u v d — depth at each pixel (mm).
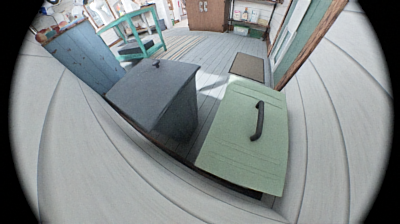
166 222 59
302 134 240
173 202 97
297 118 293
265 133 279
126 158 133
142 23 2227
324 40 172
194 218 82
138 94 228
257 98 349
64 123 66
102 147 104
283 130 276
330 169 106
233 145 271
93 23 1700
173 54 1197
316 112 201
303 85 295
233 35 1546
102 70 661
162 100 208
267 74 865
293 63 380
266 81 809
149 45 1092
